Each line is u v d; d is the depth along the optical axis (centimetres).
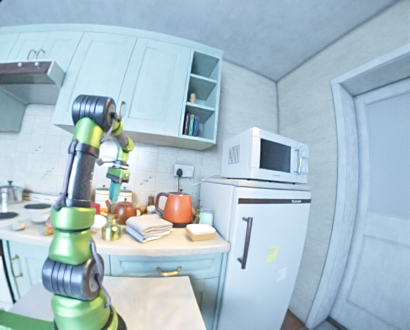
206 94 109.6
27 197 71.6
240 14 77.2
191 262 59.1
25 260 35.1
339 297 81.7
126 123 74.2
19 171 71.6
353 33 62.4
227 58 125.8
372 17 46.5
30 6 44.0
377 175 75.4
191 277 58.4
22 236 33.3
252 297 65.0
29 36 47.7
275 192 68.3
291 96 130.1
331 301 81.6
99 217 58.3
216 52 90.9
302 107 117.6
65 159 85.5
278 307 72.4
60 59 58.8
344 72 76.2
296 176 76.2
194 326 29.6
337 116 84.9
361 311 62.1
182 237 64.3
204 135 111.7
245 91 136.0
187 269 58.3
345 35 68.5
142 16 79.6
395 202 61.8
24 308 18.4
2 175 65.5
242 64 131.7
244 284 63.1
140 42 74.7
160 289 42.9
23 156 72.8
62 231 17.0
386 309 48.1
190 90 105.2
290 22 75.1
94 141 22.2
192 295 42.0
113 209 67.3
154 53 78.1
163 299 38.4
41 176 78.6
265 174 67.6
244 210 62.4
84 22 74.2
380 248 65.5
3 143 65.4
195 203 118.0
